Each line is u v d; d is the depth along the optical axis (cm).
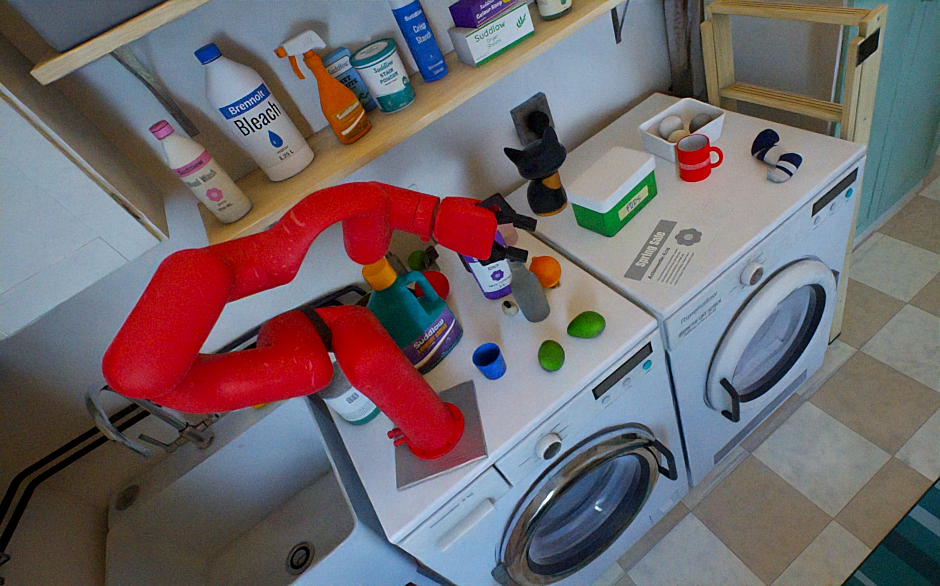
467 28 116.0
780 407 184.9
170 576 135.1
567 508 156.1
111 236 86.2
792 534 157.4
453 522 100.0
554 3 120.6
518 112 149.3
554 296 120.3
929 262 204.9
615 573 165.7
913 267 205.7
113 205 84.3
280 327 79.7
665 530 169.6
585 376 102.5
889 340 188.7
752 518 163.8
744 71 173.0
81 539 127.4
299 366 74.8
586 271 128.6
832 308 163.1
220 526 146.5
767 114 176.2
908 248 212.3
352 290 146.5
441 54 119.9
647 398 121.7
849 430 172.3
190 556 144.9
